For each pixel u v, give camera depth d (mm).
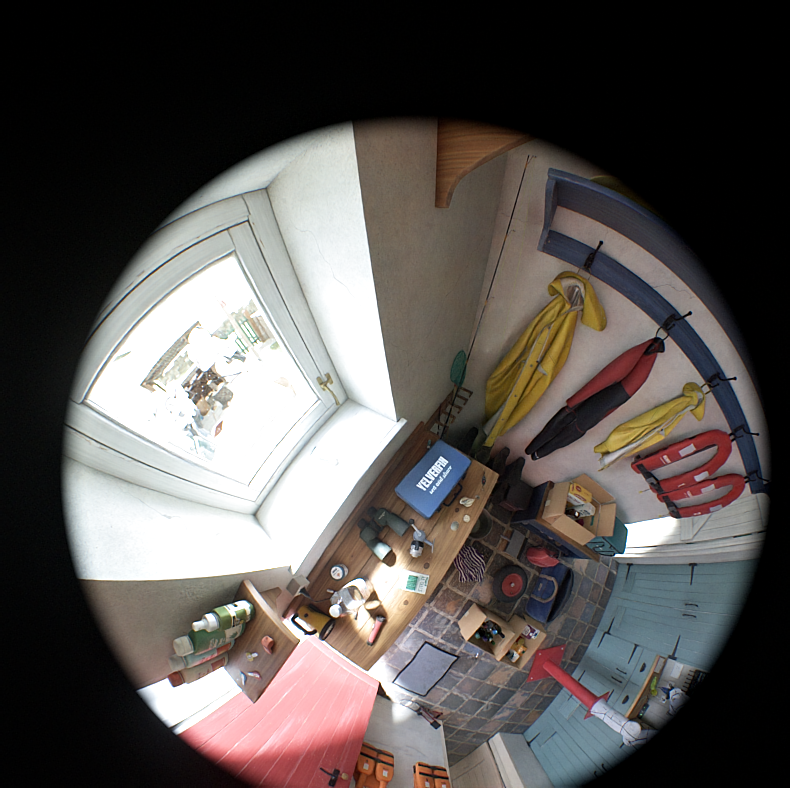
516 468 1176
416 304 293
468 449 1229
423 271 230
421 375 535
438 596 1299
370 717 587
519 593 1195
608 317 255
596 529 805
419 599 585
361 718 495
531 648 900
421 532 649
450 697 860
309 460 534
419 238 157
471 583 1331
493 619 964
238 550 276
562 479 1087
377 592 594
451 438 1638
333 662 936
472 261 302
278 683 454
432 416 884
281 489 497
